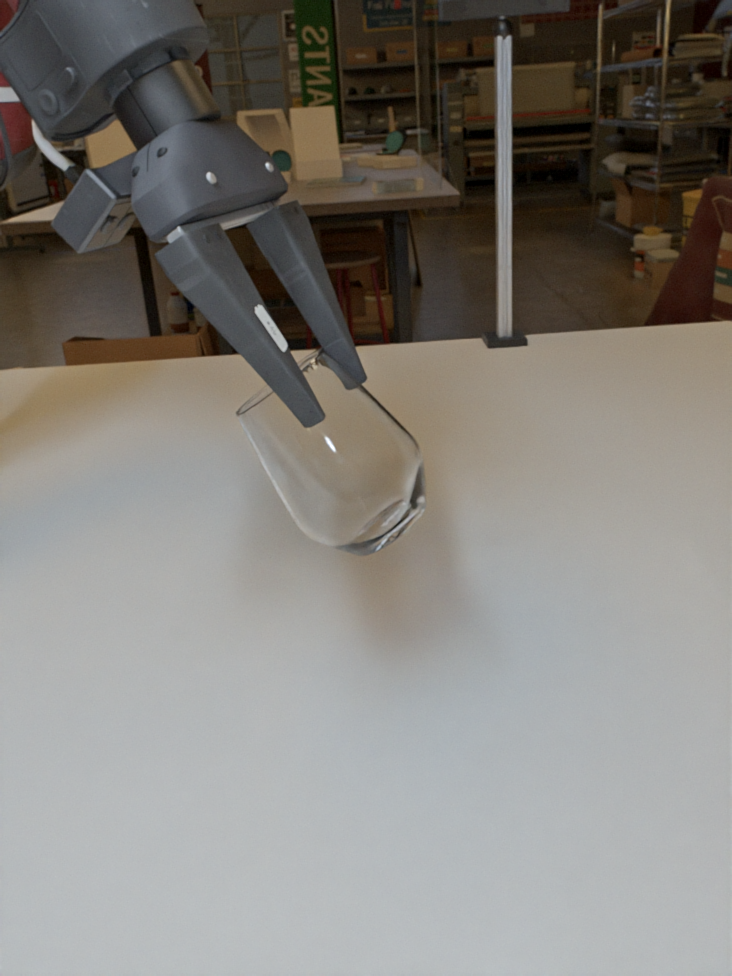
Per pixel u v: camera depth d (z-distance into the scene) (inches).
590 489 33.56
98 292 271.30
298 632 25.68
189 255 17.05
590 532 30.32
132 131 18.60
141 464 38.90
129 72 18.18
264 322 18.17
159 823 19.10
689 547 28.91
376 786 19.72
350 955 15.87
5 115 32.07
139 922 16.80
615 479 34.26
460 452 37.87
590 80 390.92
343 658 24.34
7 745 21.83
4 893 17.64
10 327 232.03
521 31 493.99
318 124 156.46
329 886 17.29
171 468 38.24
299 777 20.13
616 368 47.68
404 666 23.82
